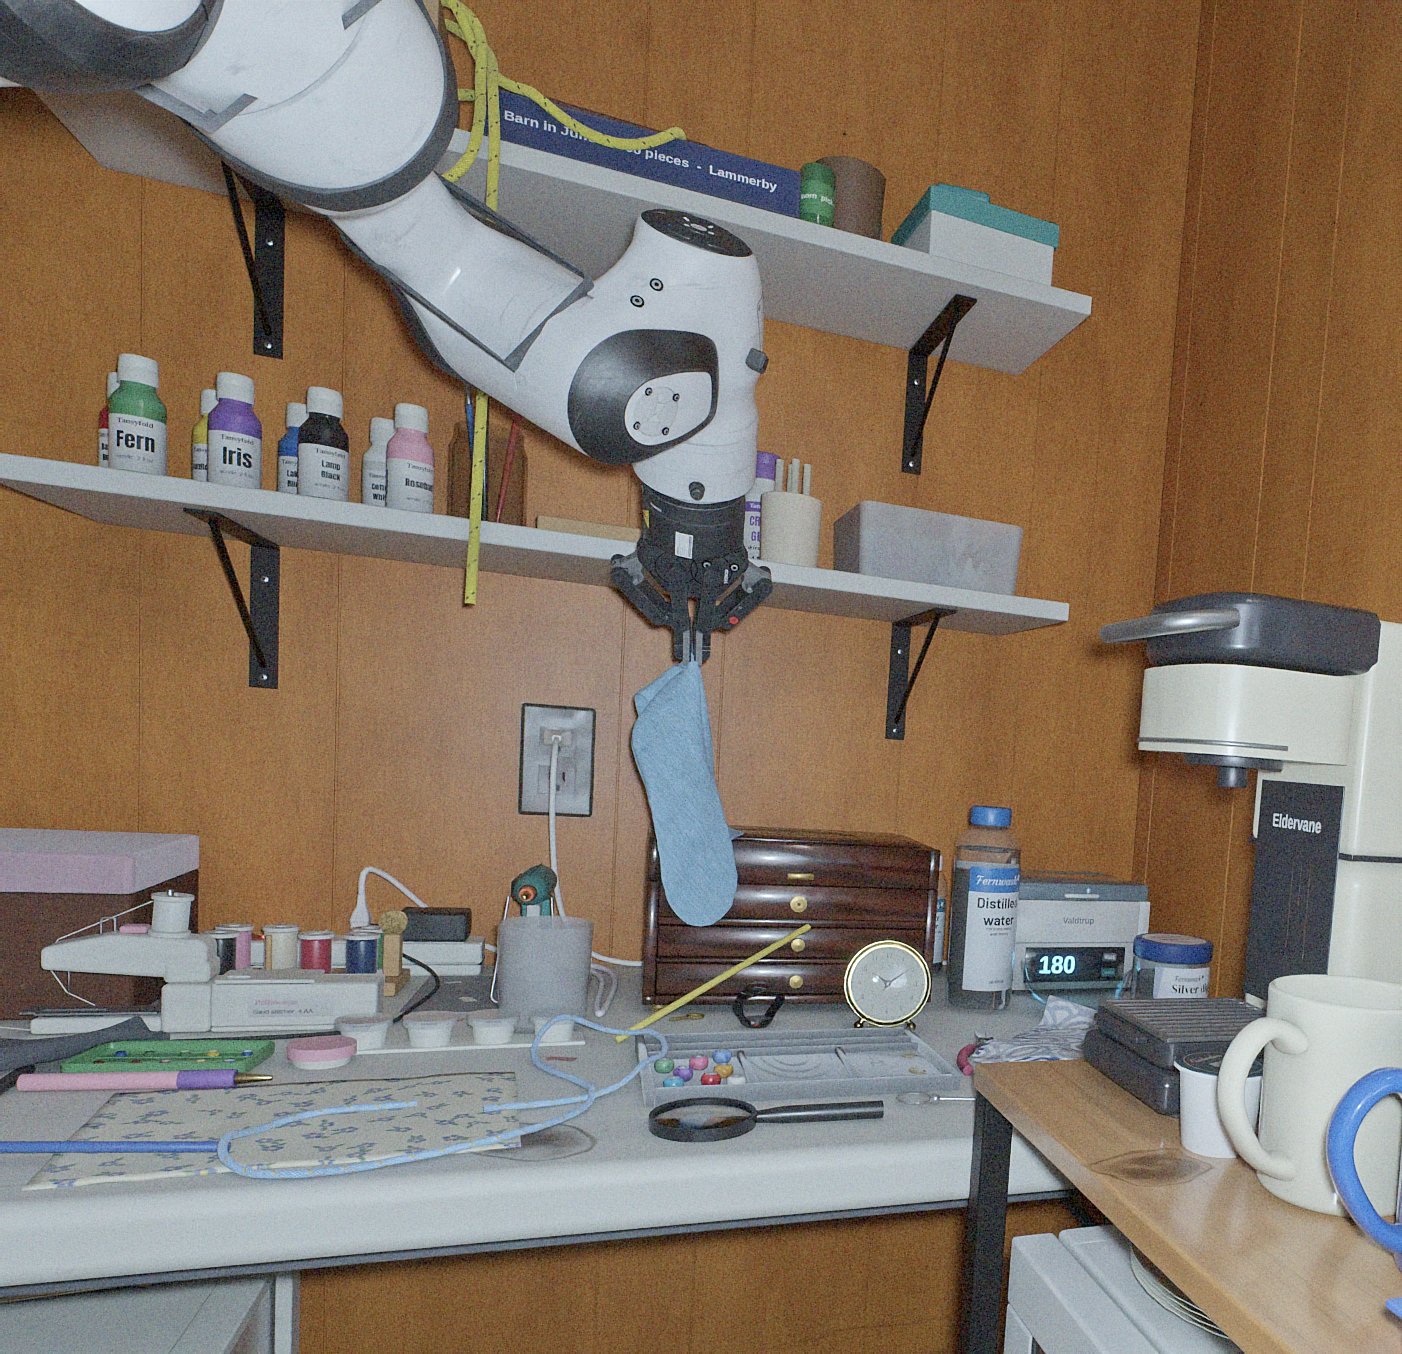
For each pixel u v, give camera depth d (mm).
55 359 978
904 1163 722
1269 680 612
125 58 343
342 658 1085
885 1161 717
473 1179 624
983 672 1346
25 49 328
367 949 988
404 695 1109
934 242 1096
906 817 1327
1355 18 1078
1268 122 1214
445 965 1082
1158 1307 629
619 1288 1253
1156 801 1400
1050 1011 1074
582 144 946
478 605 1127
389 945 1010
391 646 1101
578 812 1179
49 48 328
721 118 1168
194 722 1044
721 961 1021
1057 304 1110
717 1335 1303
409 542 965
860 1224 1358
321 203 511
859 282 1090
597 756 1186
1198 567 1322
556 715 1161
